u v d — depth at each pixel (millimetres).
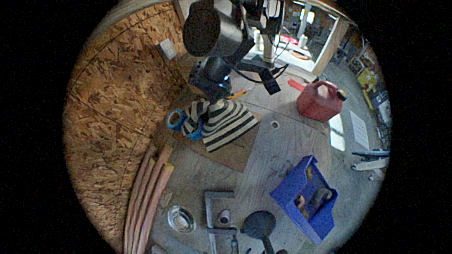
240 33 78
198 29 60
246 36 86
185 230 233
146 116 407
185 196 334
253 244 211
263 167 353
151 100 406
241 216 280
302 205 243
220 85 176
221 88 181
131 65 230
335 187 810
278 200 219
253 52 723
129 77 246
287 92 488
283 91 493
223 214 251
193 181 361
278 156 361
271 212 269
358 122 1077
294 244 167
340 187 770
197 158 401
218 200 319
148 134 450
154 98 420
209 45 68
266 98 484
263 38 258
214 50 74
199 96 541
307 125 392
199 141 428
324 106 279
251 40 100
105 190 180
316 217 182
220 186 343
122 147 297
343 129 1164
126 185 318
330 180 895
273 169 343
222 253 200
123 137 297
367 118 1025
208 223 266
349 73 1932
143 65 282
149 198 298
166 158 382
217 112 299
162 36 280
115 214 192
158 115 486
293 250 149
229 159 381
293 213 158
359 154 716
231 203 309
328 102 261
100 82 134
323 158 312
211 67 148
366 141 832
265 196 303
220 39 63
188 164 394
